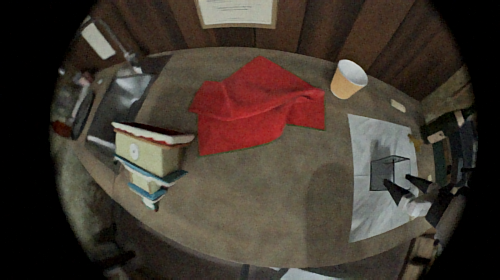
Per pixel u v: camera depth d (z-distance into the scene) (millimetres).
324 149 279
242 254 199
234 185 251
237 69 353
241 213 231
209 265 804
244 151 275
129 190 226
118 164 245
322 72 362
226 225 221
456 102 205
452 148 254
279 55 382
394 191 151
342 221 222
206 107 302
